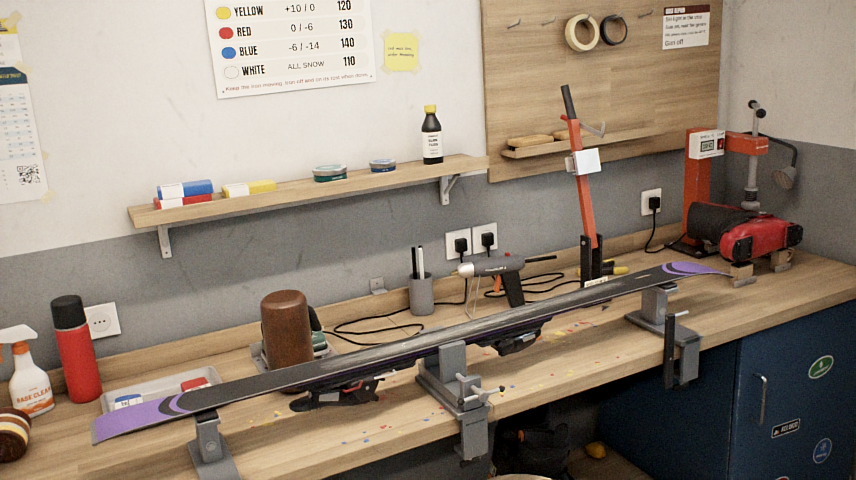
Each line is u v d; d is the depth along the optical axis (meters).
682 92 2.464
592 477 2.445
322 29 1.888
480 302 2.170
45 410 1.696
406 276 2.177
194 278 1.897
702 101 2.514
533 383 1.692
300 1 1.846
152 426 1.610
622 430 2.521
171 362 1.892
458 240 2.193
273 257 1.979
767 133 2.476
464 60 2.095
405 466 2.340
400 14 1.977
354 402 1.564
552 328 1.968
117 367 1.834
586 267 2.074
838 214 2.297
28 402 1.665
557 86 2.235
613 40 2.288
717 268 2.312
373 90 1.994
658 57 2.383
